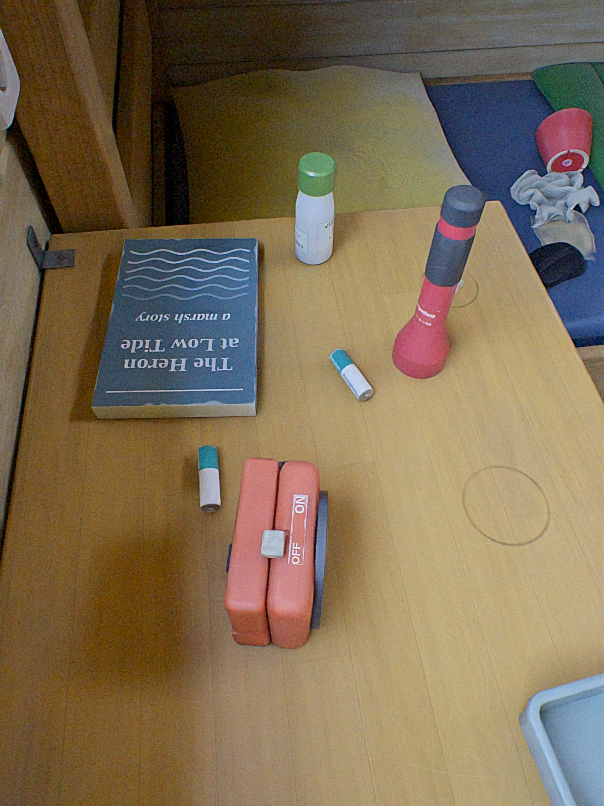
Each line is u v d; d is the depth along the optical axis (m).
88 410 0.461
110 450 0.441
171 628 0.371
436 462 0.441
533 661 0.364
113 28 0.763
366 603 0.382
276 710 0.346
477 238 0.584
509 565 0.398
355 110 1.075
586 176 1.216
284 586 0.300
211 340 0.480
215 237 0.577
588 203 1.100
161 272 0.523
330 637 0.370
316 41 1.375
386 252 0.570
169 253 0.537
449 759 0.334
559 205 1.120
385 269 0.557
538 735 0.307
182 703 0.347
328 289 0.541
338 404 0.469
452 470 0.438
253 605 0.296
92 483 0.426
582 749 0.336
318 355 0.497
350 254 0.568
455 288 0.418
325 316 0.522
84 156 0.529
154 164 1.234
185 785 0.325
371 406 0.469
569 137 1.145
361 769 0.331
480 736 0.341
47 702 0.346
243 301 0.506
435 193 0.965
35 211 0.557
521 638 0.372
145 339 0.480
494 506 0.422
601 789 0.326
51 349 0.495
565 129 1.152
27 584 0.384
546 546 0.406
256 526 0.319
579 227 1.119
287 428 0.455
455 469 0.438
